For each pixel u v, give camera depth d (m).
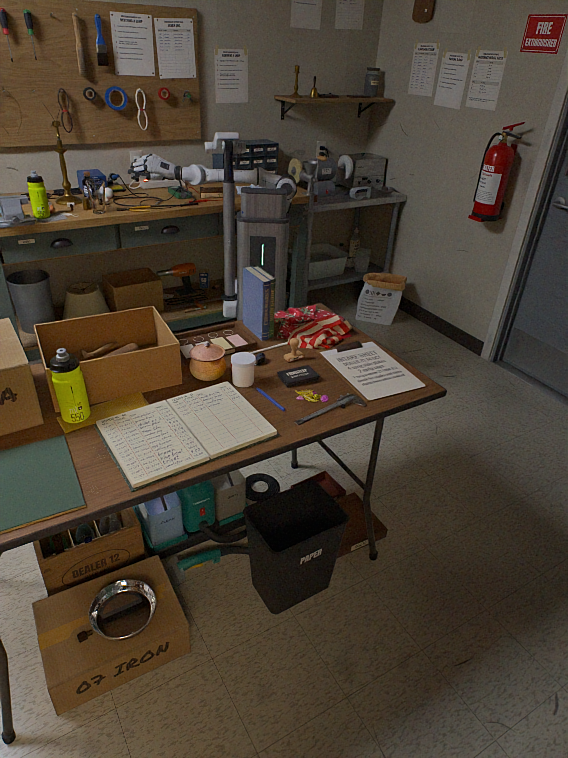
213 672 1.653
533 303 3.087
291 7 3.144
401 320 3.812
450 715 1.578
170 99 3.025
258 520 1.811
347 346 1.812
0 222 2.288
